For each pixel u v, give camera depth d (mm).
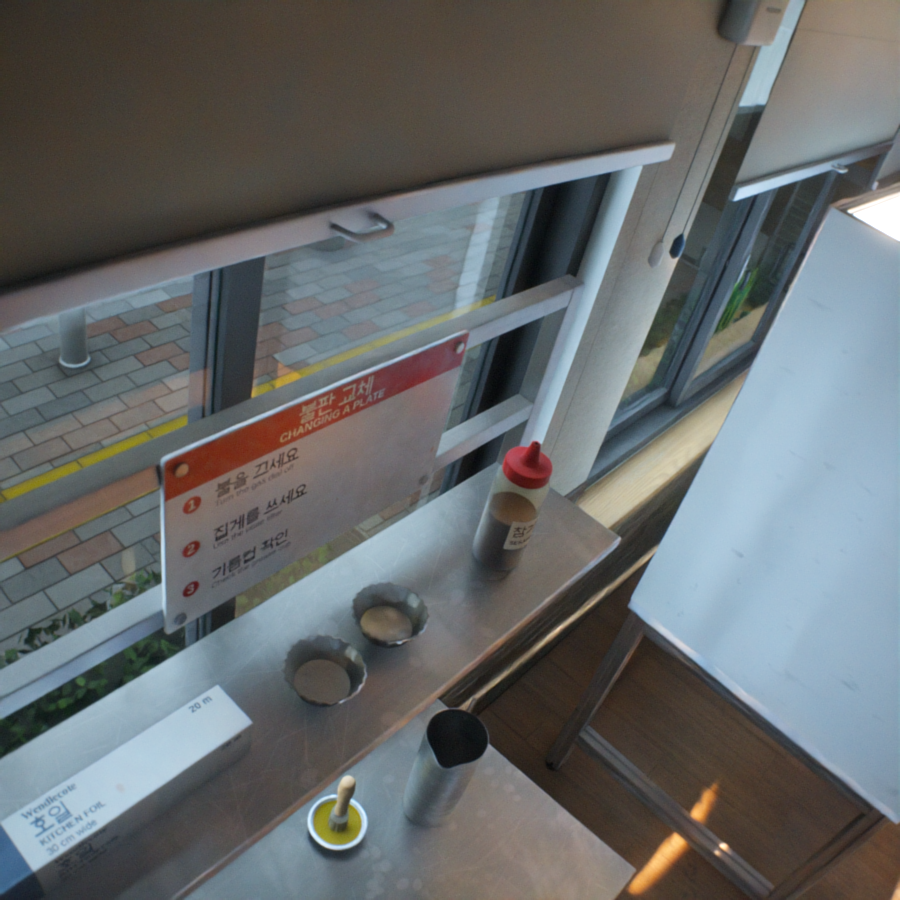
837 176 2439
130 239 574
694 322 2287
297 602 864
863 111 1872
